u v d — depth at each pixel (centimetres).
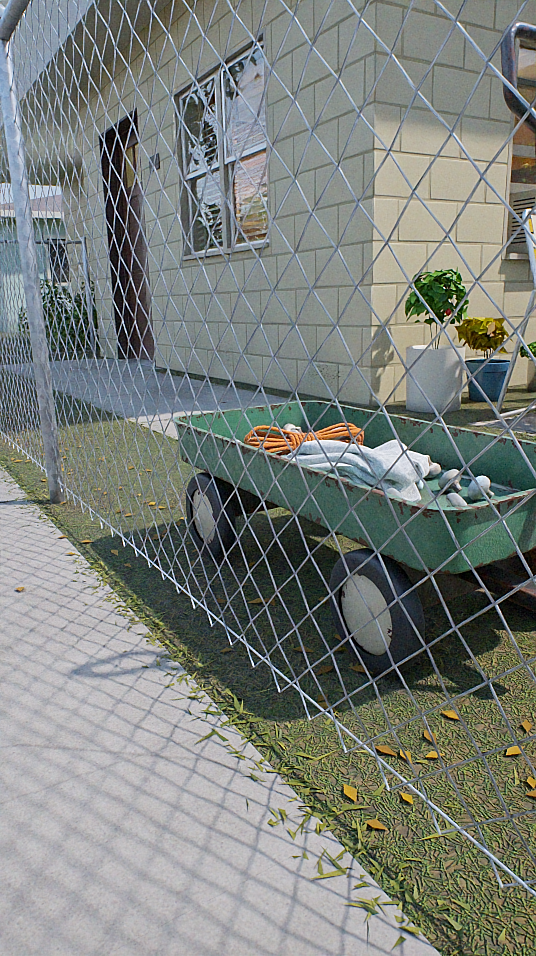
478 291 354.9
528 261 370.2
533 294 262.9
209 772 78.1
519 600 92.4
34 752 82.6
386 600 90.6
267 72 362.8
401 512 84.1
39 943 57.8
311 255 355.3
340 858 65.5
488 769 56.0
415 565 84.3
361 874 63.7
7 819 71.9
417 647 89.3
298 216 359.6
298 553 144.4
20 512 179.3
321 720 87.1
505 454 116.8
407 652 89.2
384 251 316.6
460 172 330.4
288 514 170.8
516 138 702.4
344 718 87.4
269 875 63.9
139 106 517.1
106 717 89.1
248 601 122.2
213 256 451.7
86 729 86.7
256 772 77.8
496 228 351.8
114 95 557.8
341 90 313.5
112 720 88.4
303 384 382.1
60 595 127.1
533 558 111.1
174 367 541.9
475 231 344.4
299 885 62.7
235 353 447.5
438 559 82.2
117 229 632.4
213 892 62.2
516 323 376.0
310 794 74.2
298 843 67.5
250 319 422.6
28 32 591.0
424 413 309.6
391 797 73.4
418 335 339.6
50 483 184.7
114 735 85.3
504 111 336.7
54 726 87.5
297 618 115.1
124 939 57.9
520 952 55.7
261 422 159.9
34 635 111.9
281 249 379.0
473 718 86.6
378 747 81.1
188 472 216.0
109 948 57.1
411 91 304.9
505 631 108.5
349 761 79.3
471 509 79.2
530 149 361.6
